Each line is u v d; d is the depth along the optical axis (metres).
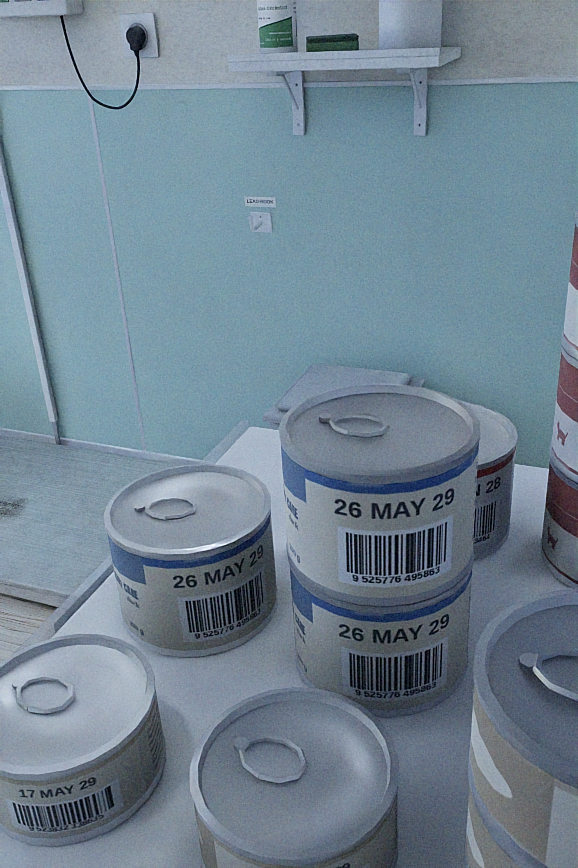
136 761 0.298
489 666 0.212
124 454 2.388
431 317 1.858
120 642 0.331
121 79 1.890
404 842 0.289
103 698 0.310
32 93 1.986
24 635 1.811
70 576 1.882
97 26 1.856
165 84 1.848
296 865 0.248
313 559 0.313
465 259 1.771
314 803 0.266
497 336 1.820
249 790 0.271
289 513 0.321
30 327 2.288
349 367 1.917
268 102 1.781
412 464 0.294
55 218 2.121
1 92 2.017
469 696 0.344
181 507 0.384
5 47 1.965
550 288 1.732
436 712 0.338
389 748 0.278
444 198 1.731
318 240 1.877
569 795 0.183
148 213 2.012
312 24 1.683
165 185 1.961
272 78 1.760
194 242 2.000
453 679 0.343
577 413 0.364
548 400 1.842
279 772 0.277
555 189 1.643
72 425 2.422
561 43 1.535
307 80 1.735
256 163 1.852
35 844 0.295
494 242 1.733
